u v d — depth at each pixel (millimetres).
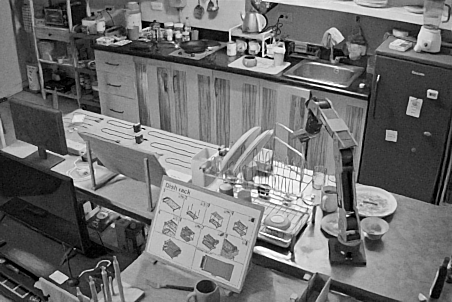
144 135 2832
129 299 1735
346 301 1735
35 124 2462
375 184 3431
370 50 3634
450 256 1865
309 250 1935
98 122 2993
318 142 3572
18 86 5673
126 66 4213
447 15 3145
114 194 2298
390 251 1912
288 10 3836
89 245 2322
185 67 3893
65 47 5348
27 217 2446
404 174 3276
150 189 2129
